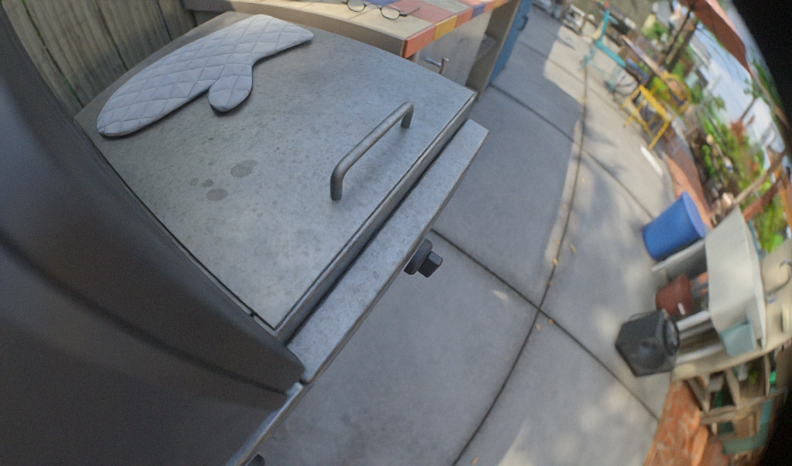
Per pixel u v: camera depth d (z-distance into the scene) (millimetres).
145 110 264
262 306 198
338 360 1026
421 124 268
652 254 1199
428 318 1088
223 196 231
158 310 52
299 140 255
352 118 268
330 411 954
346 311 241
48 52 290
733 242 432
